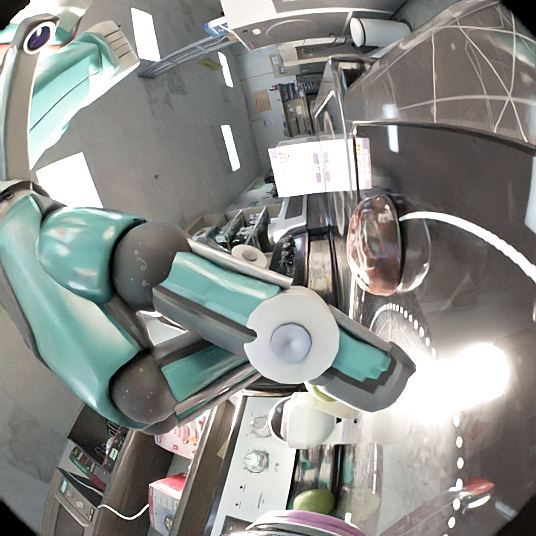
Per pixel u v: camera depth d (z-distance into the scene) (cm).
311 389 21.8
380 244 8.4
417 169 5.4
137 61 12.8
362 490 9.3
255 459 34.1
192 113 314.6
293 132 648.6
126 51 10.8
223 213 299.3
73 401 108.8
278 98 586.7
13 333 73.5
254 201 451.0
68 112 7.7
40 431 65.2
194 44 151.6
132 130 192.8
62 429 86.2
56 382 99.6
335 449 35.2
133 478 56.6
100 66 8.0
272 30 111.7
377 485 6.8
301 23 100.7
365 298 17.8
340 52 189.6
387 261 8.4
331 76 14.9
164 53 211.5
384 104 6.1
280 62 504.2
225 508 26.2
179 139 285.4
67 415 97.3
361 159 13.3
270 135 669.8
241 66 528.7
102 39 6.6
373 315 14.5
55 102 5.9
